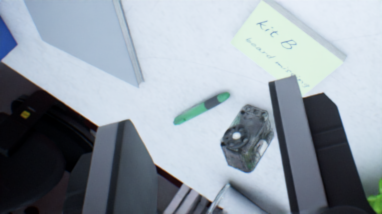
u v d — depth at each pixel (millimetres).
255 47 466
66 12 598
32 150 1874
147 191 131
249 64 502
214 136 640
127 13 555
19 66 829
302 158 108
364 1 377
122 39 573
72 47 652
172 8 506
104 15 558
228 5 459
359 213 95
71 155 2116
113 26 564
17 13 699
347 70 435
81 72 719
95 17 571
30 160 1855
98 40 604
